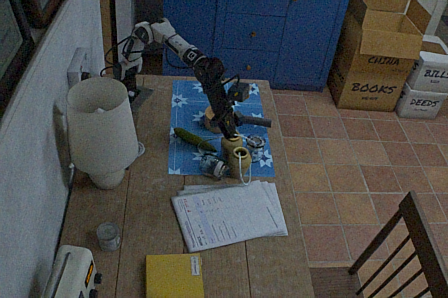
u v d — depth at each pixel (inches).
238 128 62.11
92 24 60.92
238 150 53.54
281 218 50.87
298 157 102.53
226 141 54.76
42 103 40.03
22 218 35.23
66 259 36.16
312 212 90.62
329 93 123.28
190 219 49.52
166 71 115.04
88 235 46.86
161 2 118.02
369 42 101.63
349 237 86.51
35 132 38.33
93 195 51.03
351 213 91.23
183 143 58.87
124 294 42.18
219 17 104.33
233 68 115.32
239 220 50.04
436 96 112.65
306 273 45.76
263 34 108.21
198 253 45.47
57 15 32.87
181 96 66.47
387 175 100.73
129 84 62.25
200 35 108.08
